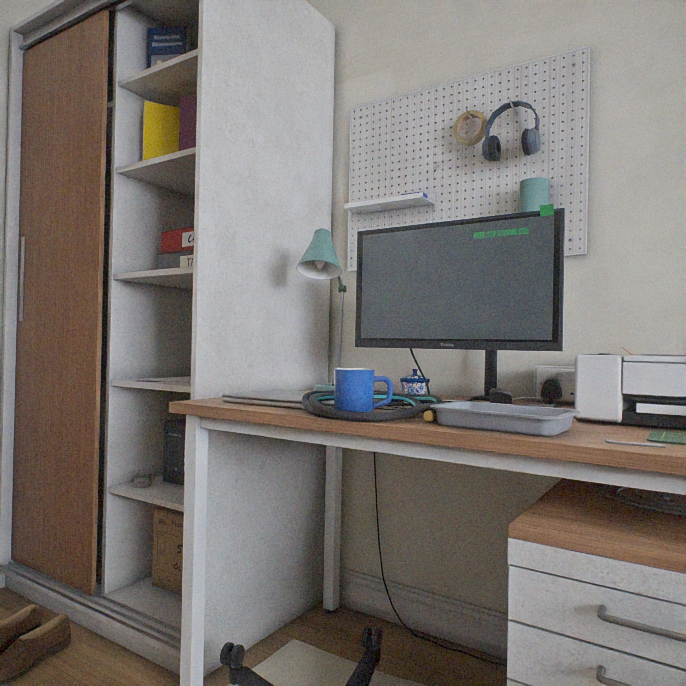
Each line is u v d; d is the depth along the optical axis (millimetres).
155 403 1914
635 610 790
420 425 1010
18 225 1997
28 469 1932
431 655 1589
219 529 1503
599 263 1476
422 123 1745
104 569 1763
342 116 1936
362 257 1515
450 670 1516
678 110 1382
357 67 1905
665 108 1398
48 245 1885
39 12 1873
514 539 885
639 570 788
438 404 1049
